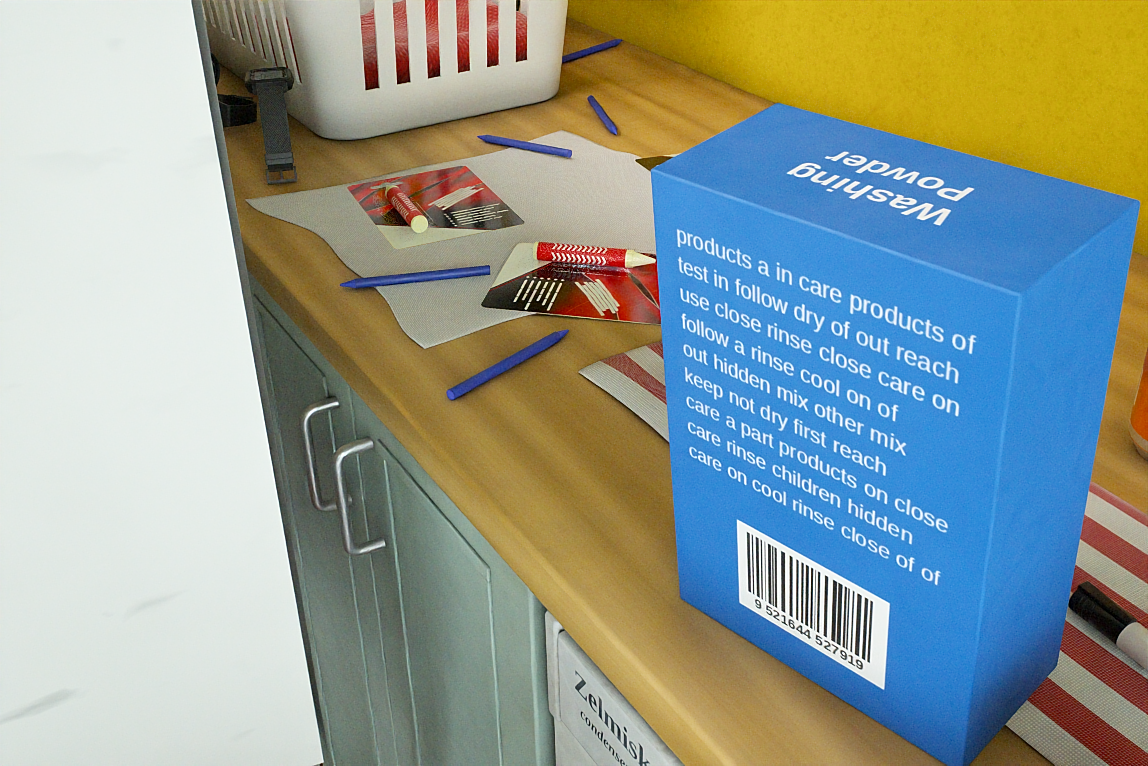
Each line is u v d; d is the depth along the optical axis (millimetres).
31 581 628
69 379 596
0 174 540
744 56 1401
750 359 525
